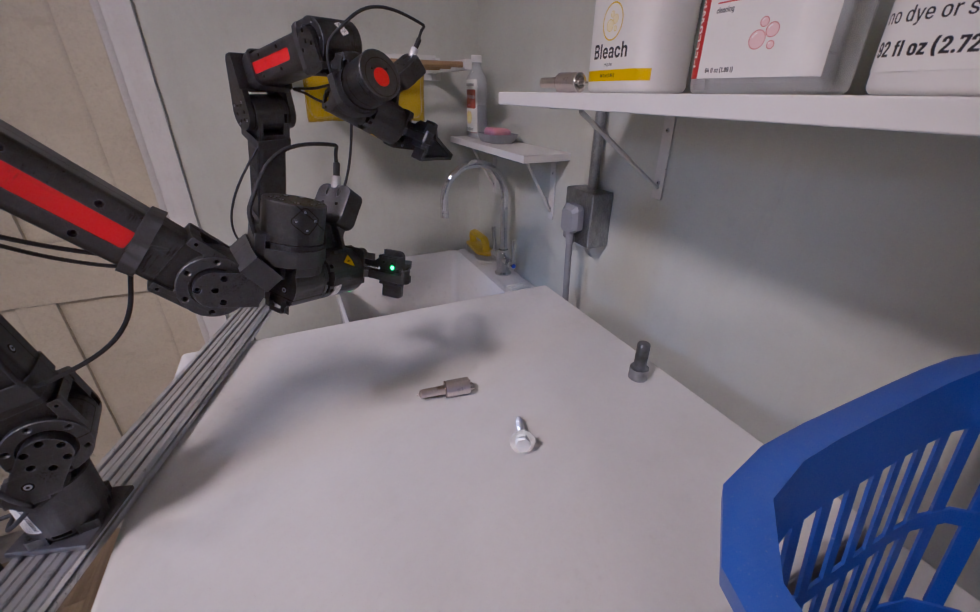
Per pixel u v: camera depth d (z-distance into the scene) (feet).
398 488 1.606
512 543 1.415
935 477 1.603
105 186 1.143
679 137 2.379
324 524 1.470
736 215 2.150
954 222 1.435
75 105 3.661
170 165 3.748
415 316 2.833
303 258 1.405
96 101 3.672
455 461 1.726
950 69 0.994
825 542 1.432
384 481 1.634
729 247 2.217
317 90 3.280
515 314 2.872
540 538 1.432
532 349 2.483
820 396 1.931
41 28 3.403
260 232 1.360
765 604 0.468
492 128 3.869
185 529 1.449
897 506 0.927
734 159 2.107
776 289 2.030
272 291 1.476
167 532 1.438
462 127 4.733
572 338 2.599
